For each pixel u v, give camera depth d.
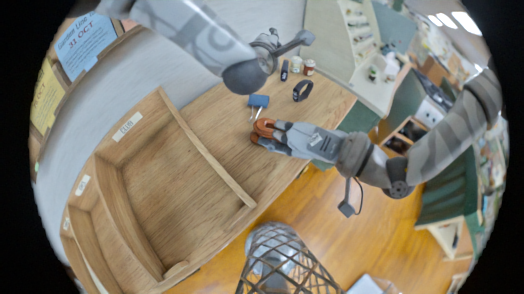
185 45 0.093
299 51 0.644
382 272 0.689
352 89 0.546
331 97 0.396
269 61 0.166
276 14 0.384
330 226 0.980
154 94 0.262
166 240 0.205
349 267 0.782
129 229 0.168
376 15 0.730
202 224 0.231
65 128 0.089
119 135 0.230
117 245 0.166
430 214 0.708
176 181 0.270
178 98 0.359
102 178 0.173
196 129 0.336
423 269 0.521
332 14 0.376
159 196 0.250
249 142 0.318
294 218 1.024
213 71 0.133
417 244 0.738
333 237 0.933
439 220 0.521
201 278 0.740
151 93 0.255
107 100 0.183
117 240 0.173
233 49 0.113
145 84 0.252
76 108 0.108
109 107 0.196
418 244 0.733
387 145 1.185
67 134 0.098
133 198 0.239
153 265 0.150
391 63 0.619
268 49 0.185
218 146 0.313
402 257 0.715
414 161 0.103
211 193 0.262
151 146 0.310
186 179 0.273
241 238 0.943
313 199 1.096
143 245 0.171
